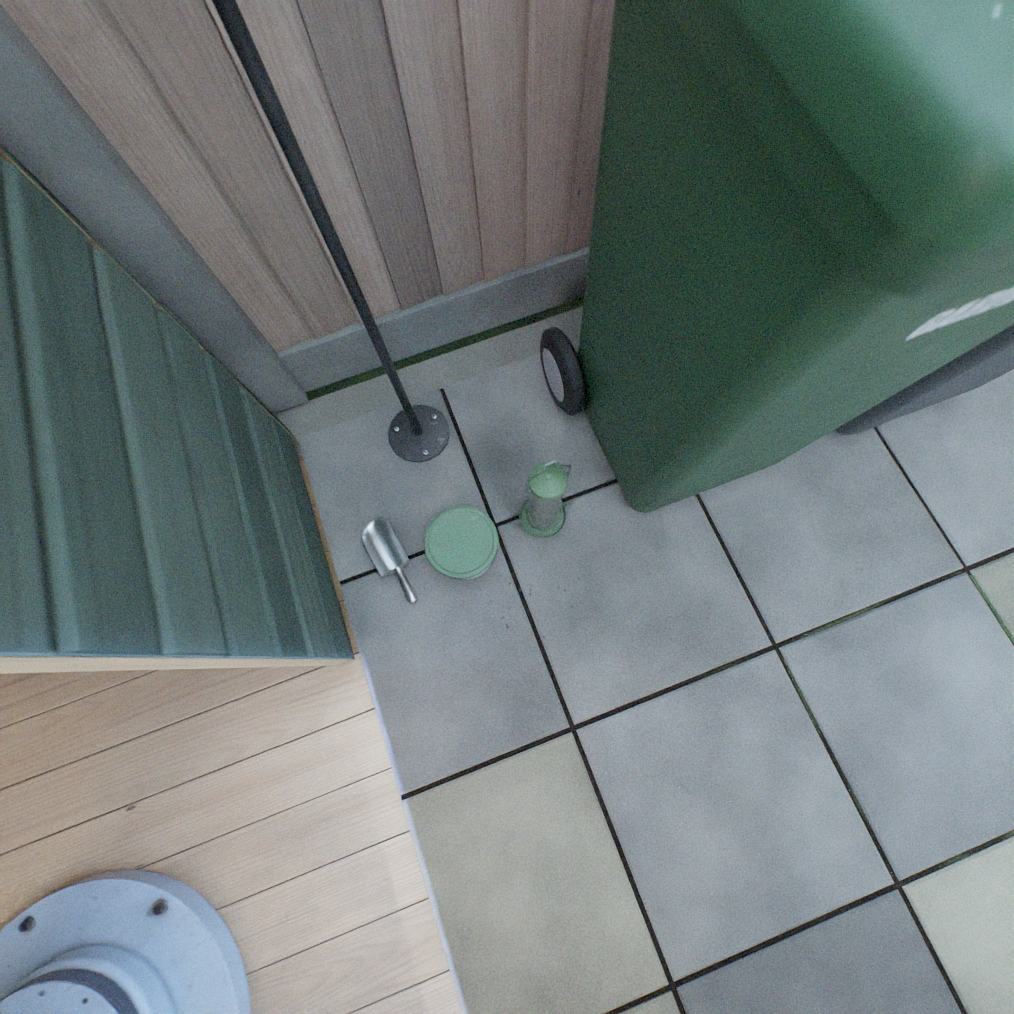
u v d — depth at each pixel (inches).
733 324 20.52
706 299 21.70
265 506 35.36
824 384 22.37
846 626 43.23
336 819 40.46
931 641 42.70
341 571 46.01
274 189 32.74
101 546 18.61
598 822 39.83
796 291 16.56
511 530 46.53
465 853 39.54
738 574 45.00
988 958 36.60
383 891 38.98
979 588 43.85
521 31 29.65
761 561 45.05
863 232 12.87
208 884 39.51
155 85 25.96
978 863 38.24
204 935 36.96
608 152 25.16
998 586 43.78
